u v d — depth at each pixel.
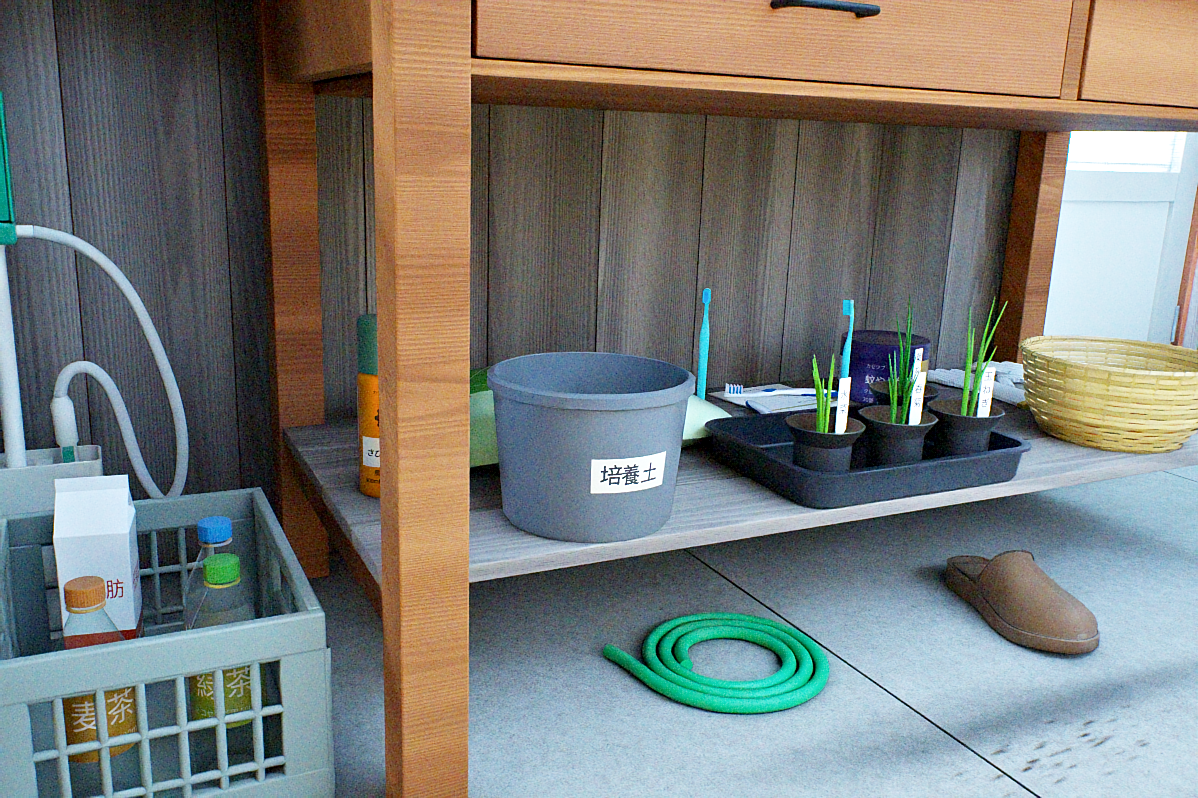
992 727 1.102
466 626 0.870
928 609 1.382
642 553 1.012
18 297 1.256
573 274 1.577
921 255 1.875
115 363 1.321
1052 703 1.155
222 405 1.392
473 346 1.532
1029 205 1.865
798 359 1.806
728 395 1.575
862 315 1.846
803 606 1.378
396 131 0.749
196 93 1.291
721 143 1.638
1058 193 1.865
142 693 0.839
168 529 1.161
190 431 1.382
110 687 0.826
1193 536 1.687
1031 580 1.315
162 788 0.864
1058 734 1.093
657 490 1.003
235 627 0.860
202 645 0.850
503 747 1.035
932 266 1.892
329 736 0.921
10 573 1.076
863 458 1.287
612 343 1.635
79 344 1.298
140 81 1.260
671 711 1.111
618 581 1.437
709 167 1.638
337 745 1.029
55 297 1.274
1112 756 1.056
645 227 1.613
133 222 1.293
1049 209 1.865
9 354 1.169
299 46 1.106
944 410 1.268
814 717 1.109
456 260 0.792
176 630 1.187
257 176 1.345
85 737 0.863
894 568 1.515
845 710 1.125
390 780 0.917
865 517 1.133
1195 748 1.075
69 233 1.265
